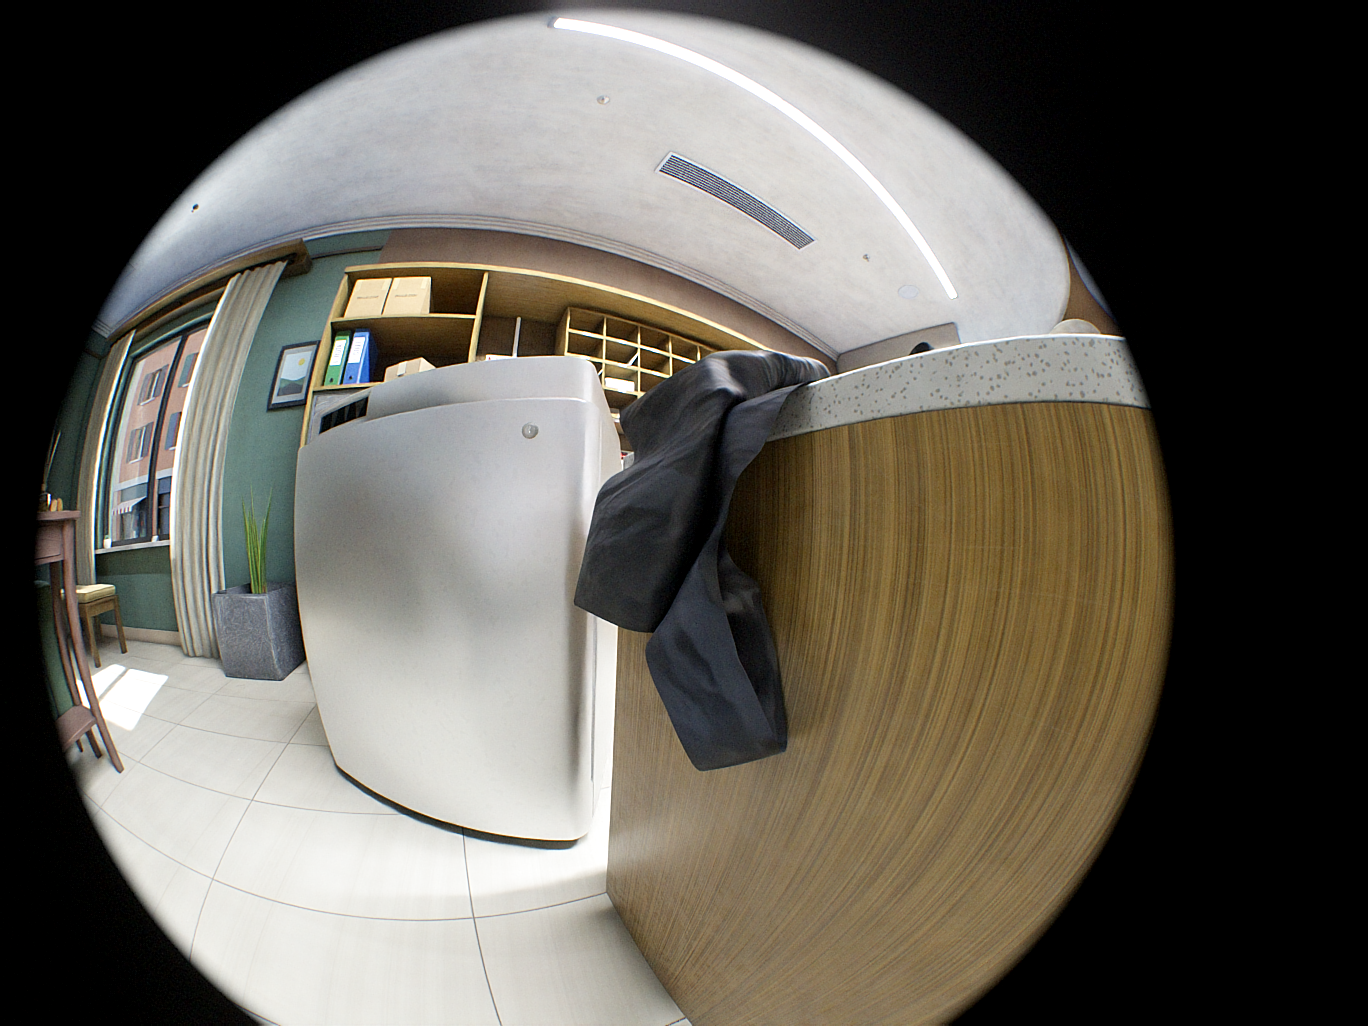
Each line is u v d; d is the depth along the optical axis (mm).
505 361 486
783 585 181
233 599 935
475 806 555
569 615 512
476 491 483
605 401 668
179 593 875
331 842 433
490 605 503
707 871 222
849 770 128
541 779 544
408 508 491
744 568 211
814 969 90
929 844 73
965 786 68
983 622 76
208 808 297
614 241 1713
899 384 101
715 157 828
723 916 189
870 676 126
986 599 75
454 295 1325
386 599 515
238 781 450
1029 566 57
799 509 168
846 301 1871
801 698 165
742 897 177
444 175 892
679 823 270
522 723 528
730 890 191
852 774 126
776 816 168
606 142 798
